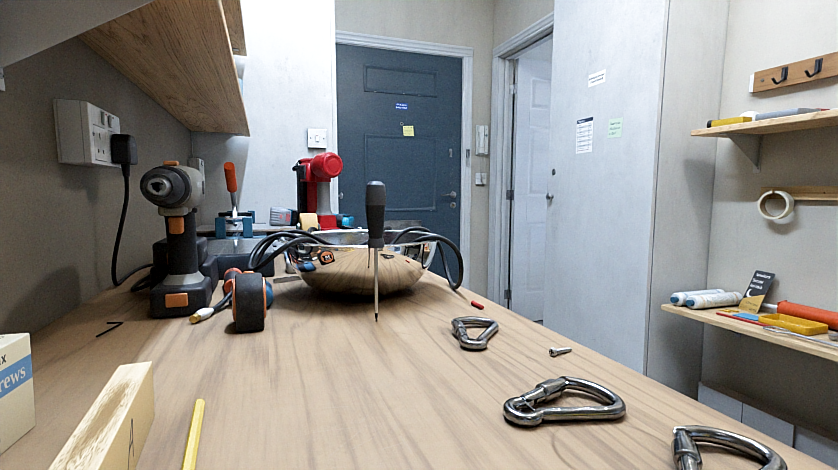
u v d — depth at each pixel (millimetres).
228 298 662
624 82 1746
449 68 3216
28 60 564
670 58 1601
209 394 381
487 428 327
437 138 3237
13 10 493
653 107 1622
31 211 554
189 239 641
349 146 3028
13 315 510
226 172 1349
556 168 2157
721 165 1703
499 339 522
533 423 325
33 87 573
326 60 2095
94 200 755
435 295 740
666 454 298
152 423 335
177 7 589
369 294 681
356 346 496
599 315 1911
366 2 2976
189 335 535
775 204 1535
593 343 1952
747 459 295
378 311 640
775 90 1528
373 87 3045
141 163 1051
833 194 1372
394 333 542
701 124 1681
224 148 1985
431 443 307
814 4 1425
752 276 1611
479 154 3337
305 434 318
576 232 2033
